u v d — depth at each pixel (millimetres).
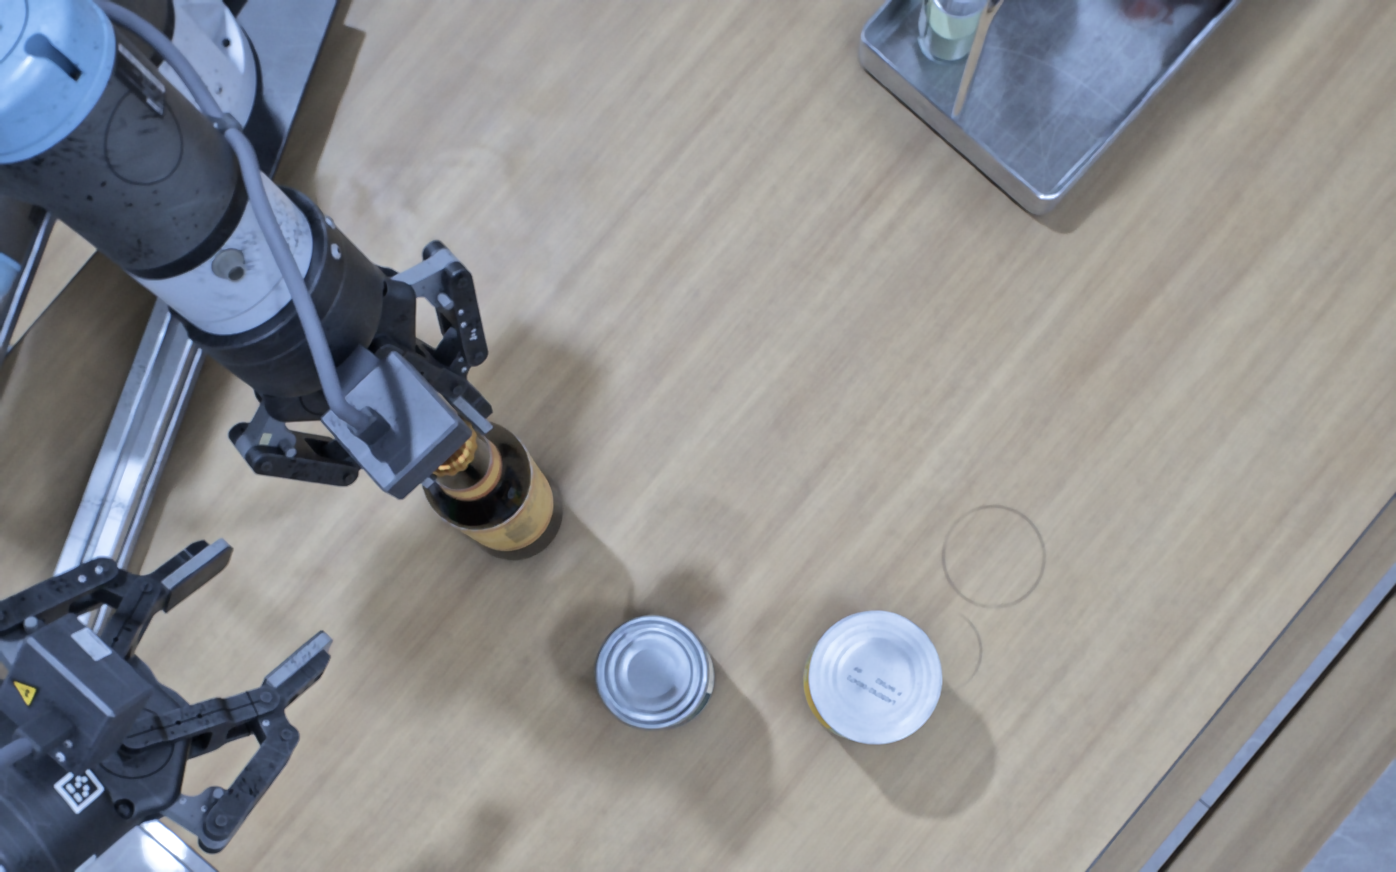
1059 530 953
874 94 967
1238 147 965
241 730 652
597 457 956
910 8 966
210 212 535
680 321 960
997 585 951
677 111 967
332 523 954
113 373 959
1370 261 961
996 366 958
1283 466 955
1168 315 960
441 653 950
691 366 959
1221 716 1256
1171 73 938
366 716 948
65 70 477
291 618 951
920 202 964
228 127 547
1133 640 949
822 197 964
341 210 964
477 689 949
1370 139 965
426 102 968
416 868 943
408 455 596
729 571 952
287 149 966
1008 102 963
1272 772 1254
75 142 483
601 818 944
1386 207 963
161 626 951
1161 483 954
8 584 952
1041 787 945
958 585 951
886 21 958
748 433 956
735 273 962
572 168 965
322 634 669
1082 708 947
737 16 970
